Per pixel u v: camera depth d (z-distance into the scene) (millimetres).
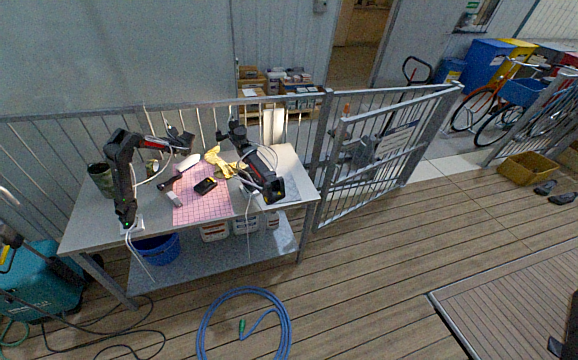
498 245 2189
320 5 3245
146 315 1545
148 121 1304
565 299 1877
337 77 4841
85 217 1129
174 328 1516
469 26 4199
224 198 1281
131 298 1498
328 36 3668
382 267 1934
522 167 2764
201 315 1580
